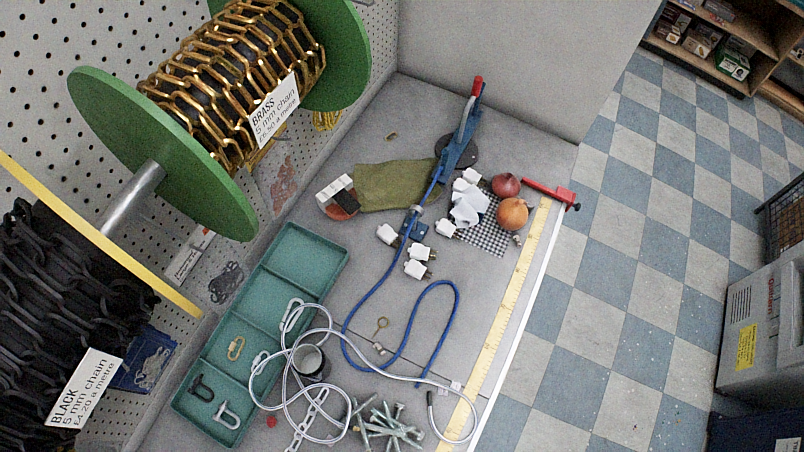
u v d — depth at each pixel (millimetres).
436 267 954
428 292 926
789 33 2076
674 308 1809
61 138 366
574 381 1645
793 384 1239
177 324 734
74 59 340
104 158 436
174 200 426
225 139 344
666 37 2663
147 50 427
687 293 1848
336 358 849
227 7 390
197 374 807
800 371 1151
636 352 1706
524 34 958
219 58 333
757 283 1596
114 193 474
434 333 883
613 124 2349
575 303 1811
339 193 976
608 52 880
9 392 204
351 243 973
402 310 904
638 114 2411
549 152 1128
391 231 973
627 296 1834
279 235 942
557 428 1552
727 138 2390
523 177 1061
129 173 487
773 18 2318
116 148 378
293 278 921
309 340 863
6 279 215
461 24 1022
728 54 2486
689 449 1492
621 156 2233
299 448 758
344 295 914
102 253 268
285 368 797
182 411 765
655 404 1593
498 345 875
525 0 878
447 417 801
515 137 1146
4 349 206
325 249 958
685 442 1507
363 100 1141
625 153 2246
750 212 2109
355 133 1126
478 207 1003
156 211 568
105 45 369
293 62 391
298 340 828
